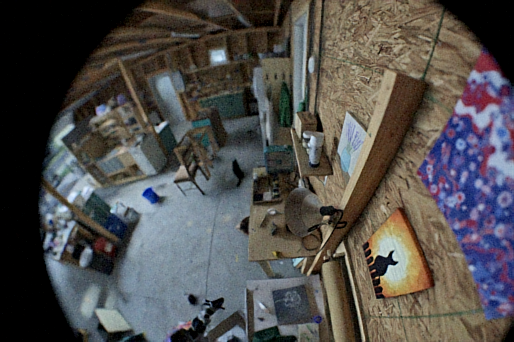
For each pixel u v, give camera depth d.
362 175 0.408
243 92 4.148
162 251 2.007
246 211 2.472
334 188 0.874
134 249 1.975
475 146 0.134
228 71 3.764
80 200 1.421
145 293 1.592
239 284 1.816
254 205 1.434
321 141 0.746
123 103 2.058
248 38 3.126
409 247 0.304
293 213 0.601
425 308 0.247
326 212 0.570
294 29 1.300
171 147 3.586
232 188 2.774
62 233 1.110
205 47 3.002
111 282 1.568
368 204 0.523
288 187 1.564
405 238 0.319
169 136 3.448
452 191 0.189
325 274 0.703
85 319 1.050
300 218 0.595
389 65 0.279
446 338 0.169
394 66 0.264
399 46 0.221
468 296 0.151
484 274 0.122
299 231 0.630
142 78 3.148
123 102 2.042
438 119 0.202
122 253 1.901
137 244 2.035
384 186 0.420
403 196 0.342
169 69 3.190
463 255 0.176
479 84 0.095
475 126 0.125
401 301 0.335
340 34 0.448
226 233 2.238
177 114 4.656
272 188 1.551
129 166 2.713
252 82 4.314
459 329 0.149
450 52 0.121
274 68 1.804
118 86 2.952
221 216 2.412
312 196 0.628
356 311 0.580
